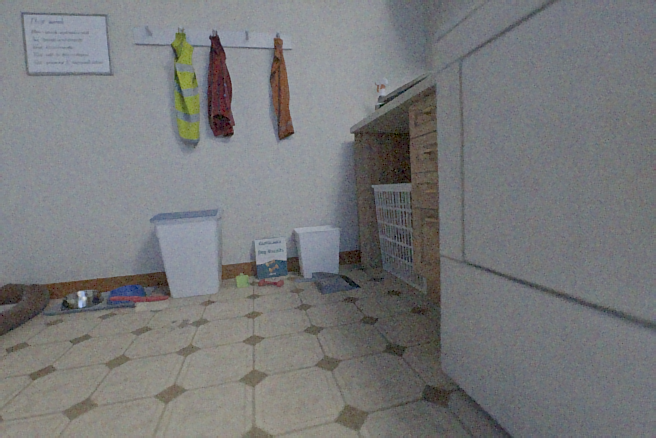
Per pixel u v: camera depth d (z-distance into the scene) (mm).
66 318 1347
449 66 658
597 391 403
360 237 1907
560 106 420
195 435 652
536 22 442
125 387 831
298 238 1727
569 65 402
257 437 640
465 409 682
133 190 1682
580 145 398
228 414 713
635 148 337
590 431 414
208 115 1685
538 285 484
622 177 353
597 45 365
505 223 537
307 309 1319
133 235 1703
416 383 787
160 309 1406
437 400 718
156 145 1691
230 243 1840
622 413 372
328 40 1873
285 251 1841
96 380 867
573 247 420
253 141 1819
